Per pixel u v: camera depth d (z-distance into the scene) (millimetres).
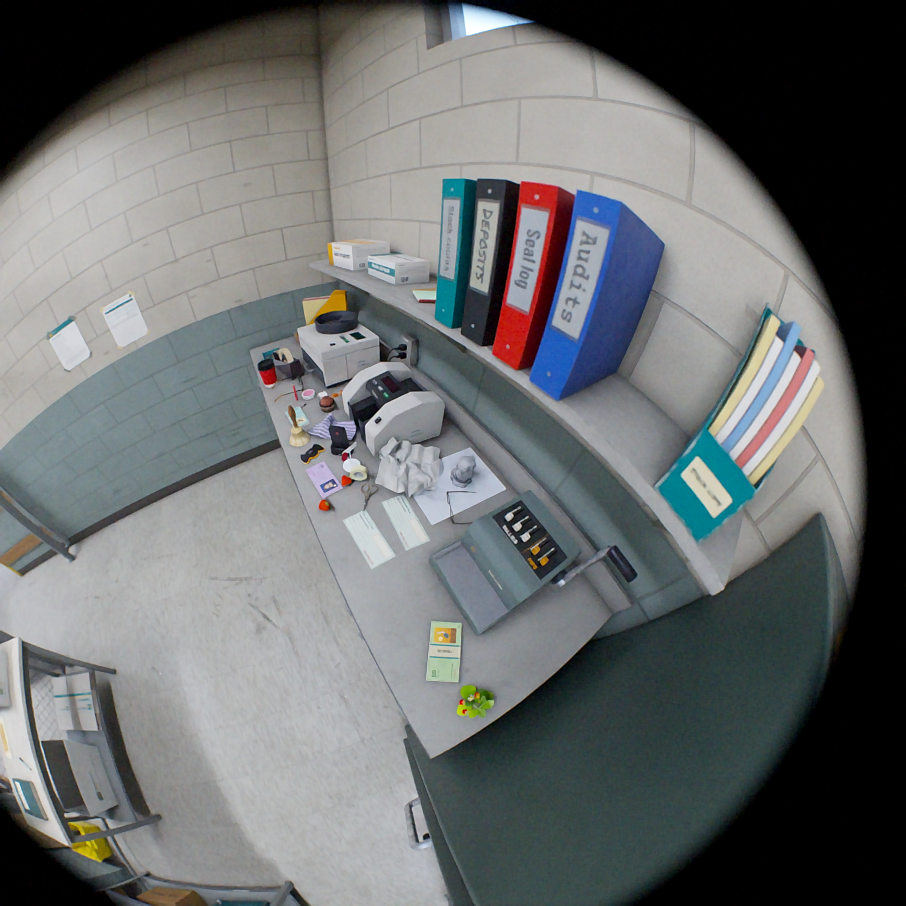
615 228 151
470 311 429
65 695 785
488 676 562
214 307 1285
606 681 410
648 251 195
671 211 140
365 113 477
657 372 344
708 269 148
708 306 187
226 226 969
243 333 1494
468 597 640
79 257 610
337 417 1122
